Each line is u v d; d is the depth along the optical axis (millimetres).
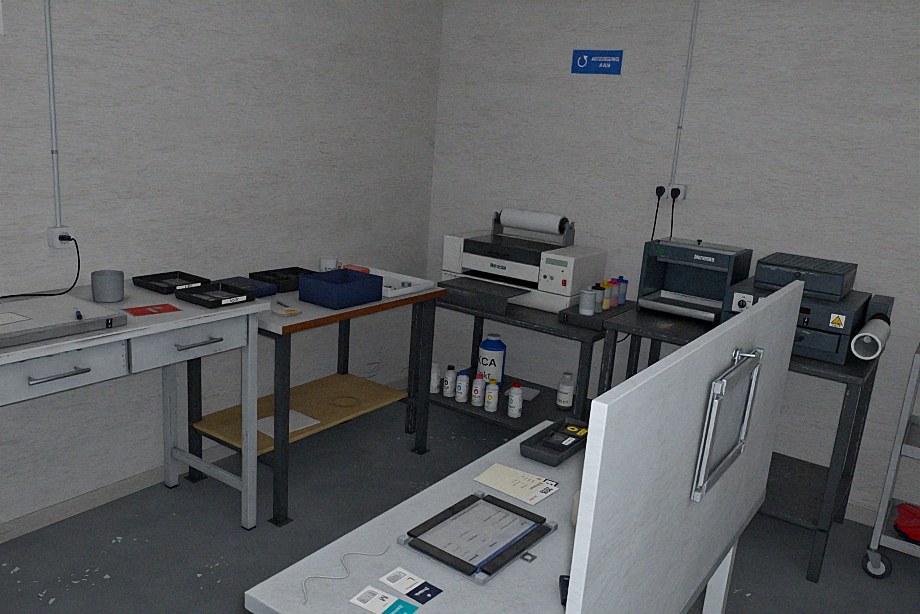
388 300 3129
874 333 2550
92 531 2741
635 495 882
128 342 2292
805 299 2768
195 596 2425
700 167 3389
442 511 1412
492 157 4005
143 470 3063
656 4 3385
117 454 2950
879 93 2946
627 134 3559
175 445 3059
